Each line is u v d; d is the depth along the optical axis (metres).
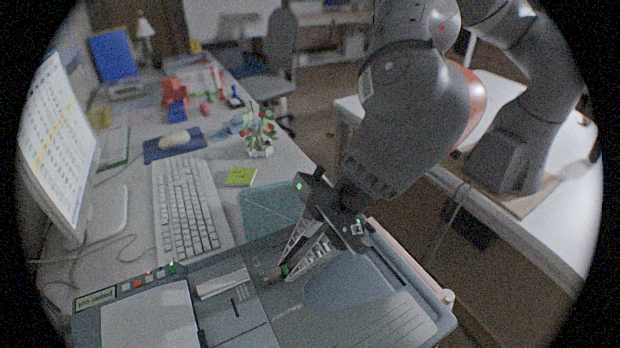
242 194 0.696
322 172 0.309
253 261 0.419
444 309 0.368
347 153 0.328
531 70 0.516
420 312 0.344
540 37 0.470
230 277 0.387
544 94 0.499
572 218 0.595
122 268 0.520
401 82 0.254
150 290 0.350
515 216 0.605
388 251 0.452
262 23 2.494
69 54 1.068
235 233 0.597
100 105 1.237
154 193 0.673
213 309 0.358
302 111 2.740
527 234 0.576
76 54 1.174
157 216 0.609
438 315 0.364
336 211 0.348
